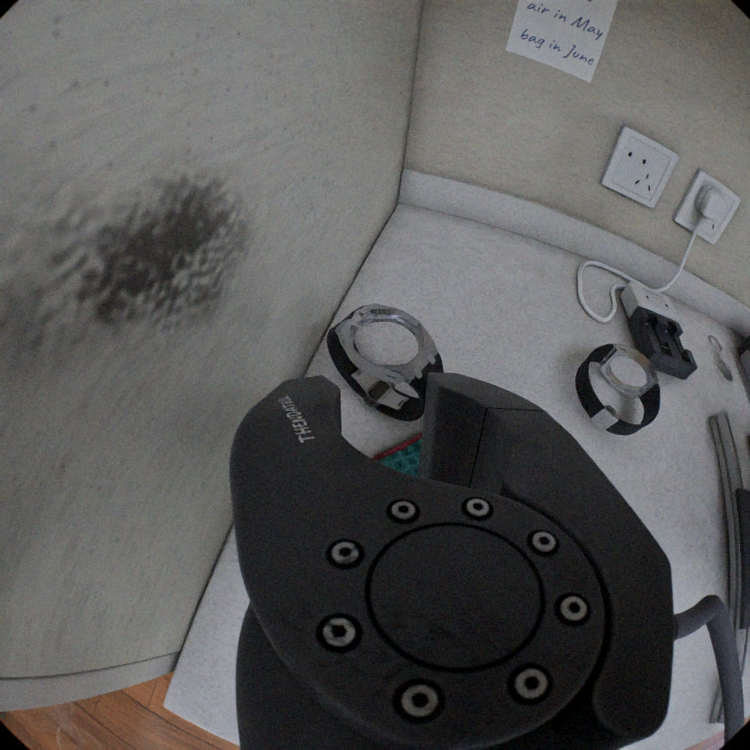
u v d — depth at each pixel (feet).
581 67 0.734
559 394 0.856
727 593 0.475
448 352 0.914
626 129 0.823
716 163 0.726
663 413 0.838
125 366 0.279
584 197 1.131
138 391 0.305
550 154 1.052
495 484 0.255
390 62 0.696
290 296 0.639
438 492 0.181
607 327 1.043
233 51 0.242
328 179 0.628
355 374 0.805
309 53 0.368
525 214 1.261
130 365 0.286
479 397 0.306
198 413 0.432
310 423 0.252
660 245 1.126
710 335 1.104
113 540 0.285
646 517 0.645
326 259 0.775
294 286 0.644
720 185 0.763
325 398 0.307
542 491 0.176
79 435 0.231
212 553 0.551
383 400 0.786
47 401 0.191
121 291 0.250
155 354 0.320
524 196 1.234
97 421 0.252
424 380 0.623
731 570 0.507
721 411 0.777
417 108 1.076
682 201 0.923
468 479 0.318
